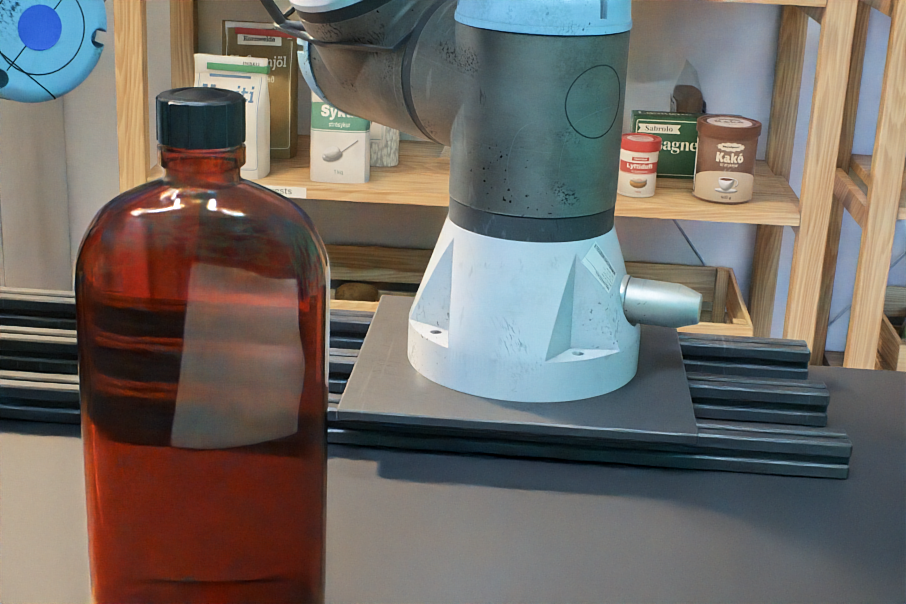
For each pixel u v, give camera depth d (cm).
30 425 73.8
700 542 64.8
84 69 56.3
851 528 66.7
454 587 60.2
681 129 235.1
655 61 251.9
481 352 72.6
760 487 70.5
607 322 73.7
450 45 72.8
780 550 64.4
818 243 220.6
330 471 70.2
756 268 258.6
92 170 264.5
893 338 232.7
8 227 234.6
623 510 67.5
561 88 69.5
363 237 265.8
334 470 70.3
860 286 222.5
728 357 84.0
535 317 72.1
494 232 72.4
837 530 66.4
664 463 72.0
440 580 60.7
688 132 235.2
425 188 224.8
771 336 267.6
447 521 65.8
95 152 263.3
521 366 72.2
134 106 219.7
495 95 70.2
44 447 71.3
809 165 216.7
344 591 59.5
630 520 66.6
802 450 71.2
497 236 72.4
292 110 237.9
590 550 63.7
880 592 61.1
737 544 64.8
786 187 244.4
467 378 73.3
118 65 217.7
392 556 62.4
